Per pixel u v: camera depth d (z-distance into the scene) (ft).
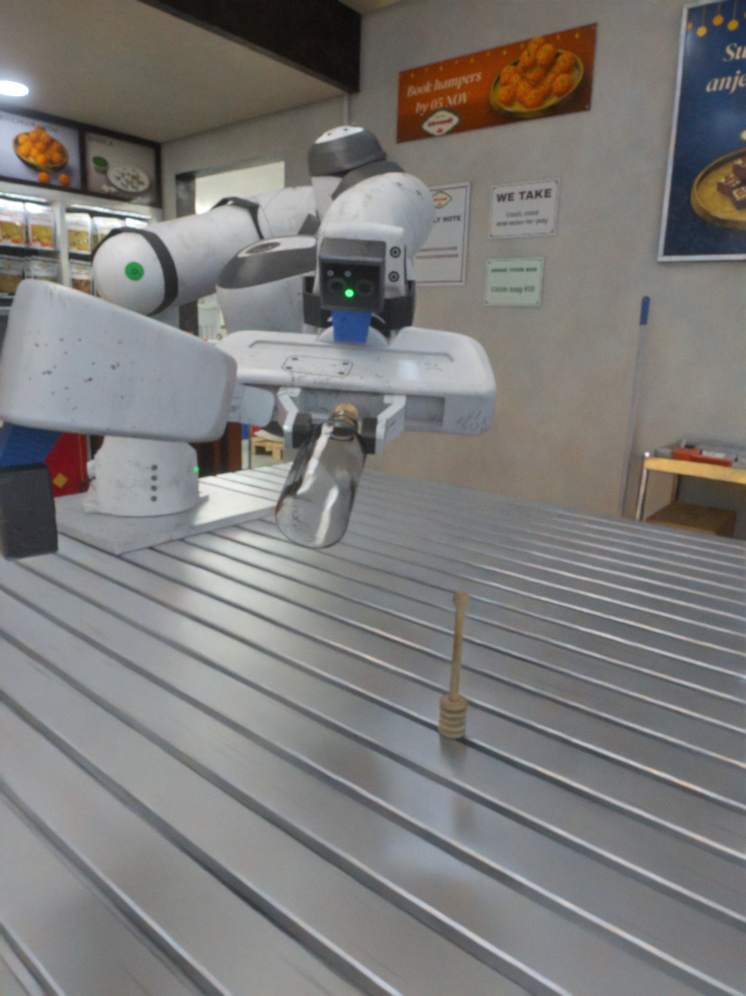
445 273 9.385
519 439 9.111
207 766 1.415
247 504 3.366
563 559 2.844
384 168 2.674
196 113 11.086
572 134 7.961
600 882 1.133
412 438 10.252
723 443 7.492
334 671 1.835
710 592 2.513
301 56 8.827
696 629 2.179
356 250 1.362
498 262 8.848
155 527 2.924
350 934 1.018
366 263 1.354
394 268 1.574
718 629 2.194
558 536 3.177
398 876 1.136
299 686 1.750
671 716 1.659
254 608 2.233
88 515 3.070
